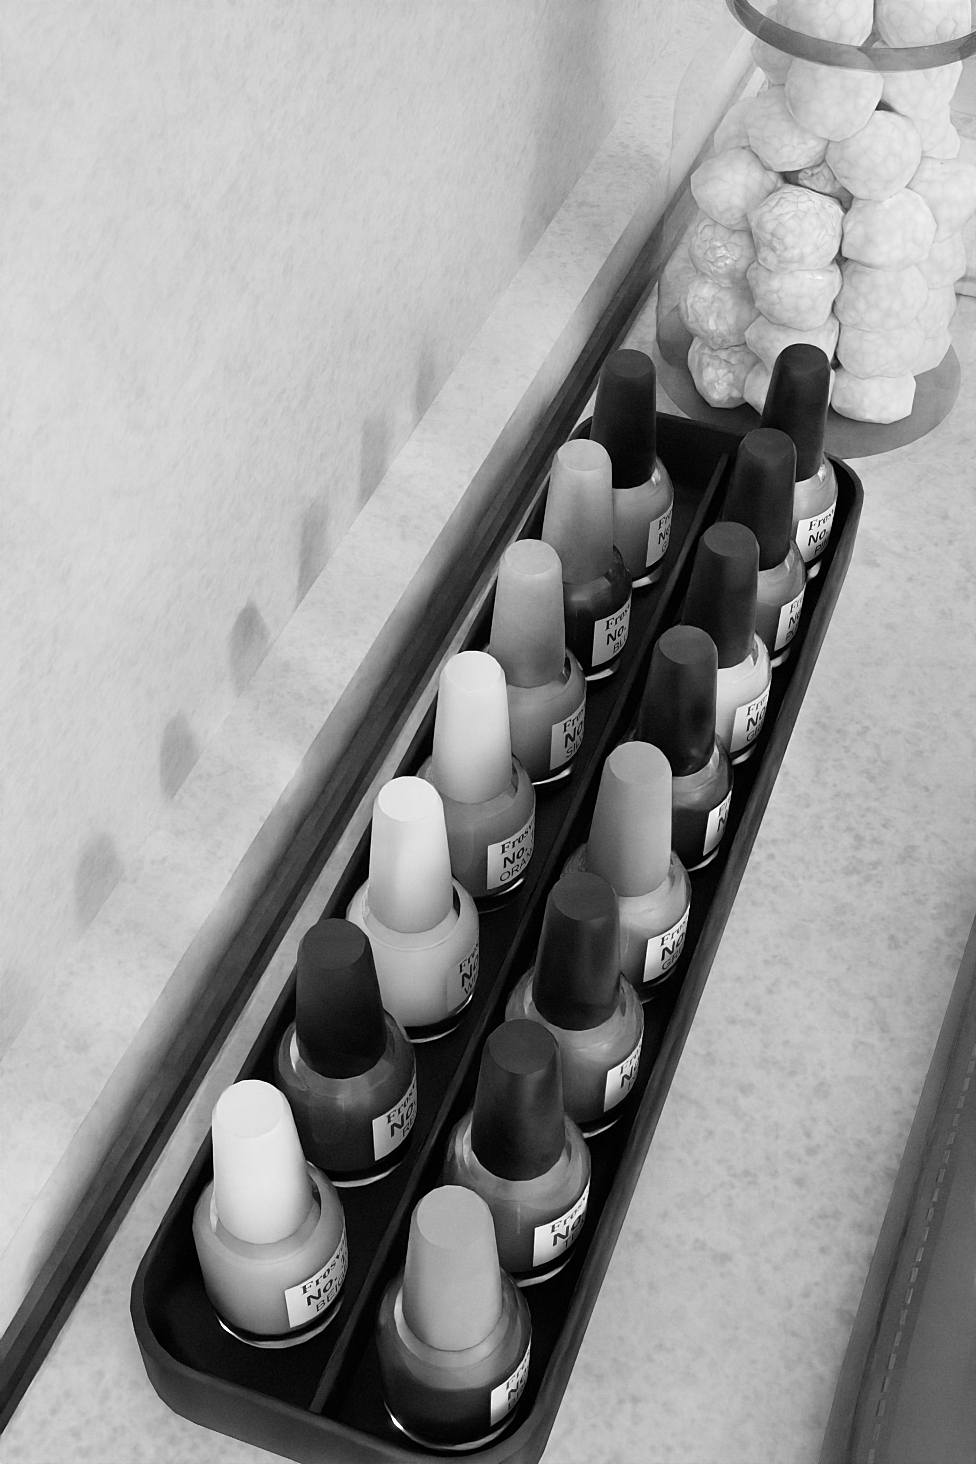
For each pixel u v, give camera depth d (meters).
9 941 0.436
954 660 0.570
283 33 0.437
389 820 0.422
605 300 0.677
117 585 0.437
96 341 0.395
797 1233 0.445
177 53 0.393
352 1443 0.383
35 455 0.385
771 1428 0.414
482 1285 0.365
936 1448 0.373
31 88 0.346
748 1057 0.477
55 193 0.364
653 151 0.717
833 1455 0.385
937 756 0.544
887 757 0.544
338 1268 0.410
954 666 0.568
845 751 0.545
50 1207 0.432
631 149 0.717
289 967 0.494
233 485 0.483
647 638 0.544
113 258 0.392
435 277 0.584
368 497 0.583
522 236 0.657
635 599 0.581
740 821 0.490
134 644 0.455
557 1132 0.398
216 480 0.473
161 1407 0.416
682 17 0.780
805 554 0.569
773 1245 0.443
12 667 0.401
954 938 0.502
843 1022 0.484
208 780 0.508
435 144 0.551
